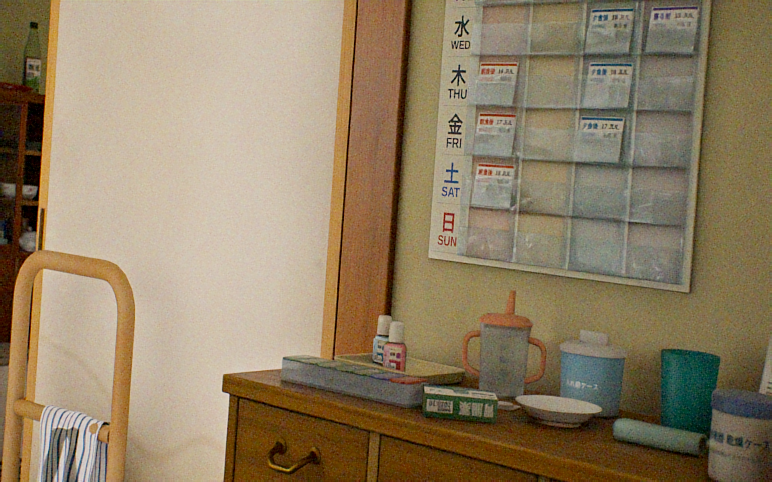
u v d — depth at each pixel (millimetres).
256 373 1702
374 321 2015
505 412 1577
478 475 1402
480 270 1900
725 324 1639
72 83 2609
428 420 1466
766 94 1613
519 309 1851
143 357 2430
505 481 1378
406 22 1997
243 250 2256
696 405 1522
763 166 1612
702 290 1662
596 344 1627
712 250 1654
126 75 2493
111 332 2498
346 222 2062
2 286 5352
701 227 1665
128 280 2318
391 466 1485
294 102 2184
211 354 2303
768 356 1485
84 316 2557
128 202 2476
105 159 2529
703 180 1666
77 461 2346
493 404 1487
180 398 2355
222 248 2293
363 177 2041
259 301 2225
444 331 1941
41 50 5969
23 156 5416
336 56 2122
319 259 2132
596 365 1596
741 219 1629
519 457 1357
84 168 2573
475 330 1903
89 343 2543
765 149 1611
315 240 2140
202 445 2311
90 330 2542
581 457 1333
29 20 5902
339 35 2119
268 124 2225
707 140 1664
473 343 1904
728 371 1634
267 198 2220
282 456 1605
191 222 2352
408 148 2001
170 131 2400
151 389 2411
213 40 2327
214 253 2307
